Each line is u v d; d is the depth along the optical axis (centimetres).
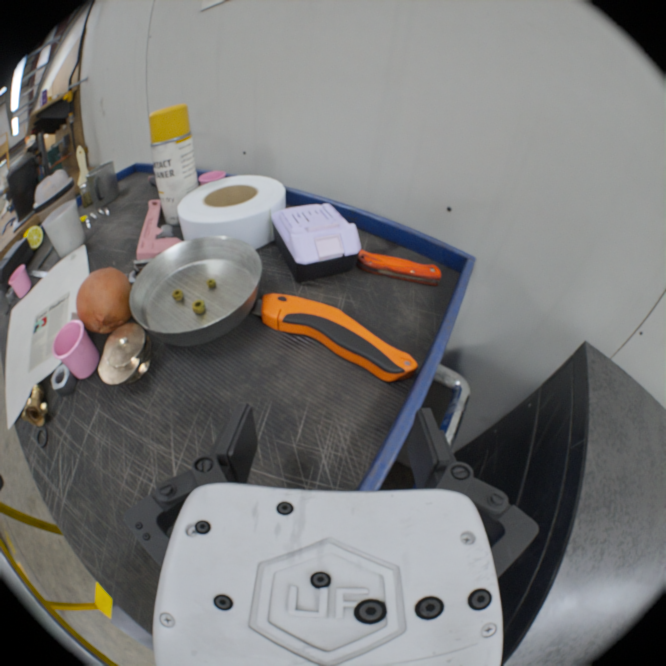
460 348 54.0
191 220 30.8
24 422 15.9
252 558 5.8
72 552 52.2
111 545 12.5
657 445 18.8
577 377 29.2
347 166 40.8
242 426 12.8
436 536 6.5
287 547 6.2
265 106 38.2
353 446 21.6
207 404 22.5
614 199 20.4
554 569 13.0
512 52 15.5
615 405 23.7
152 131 26.2
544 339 41.4
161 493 9.0
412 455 14.4
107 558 11.5
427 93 26.5
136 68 36.7
